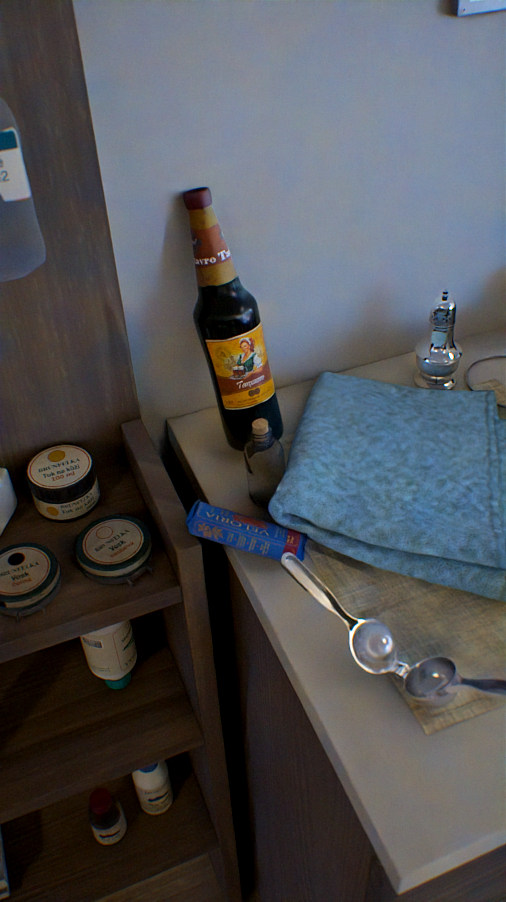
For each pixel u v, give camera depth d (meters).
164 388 0.918
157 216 0.786
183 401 0.940
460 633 0.710
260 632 0.777
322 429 0.866
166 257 0.817
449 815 0.594
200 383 0.933
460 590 0.745
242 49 0.720
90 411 0.868
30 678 1.035
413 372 0.997
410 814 0.595
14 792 0.925
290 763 0.816
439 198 0.902
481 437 0.856
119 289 0.792
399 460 0.832
